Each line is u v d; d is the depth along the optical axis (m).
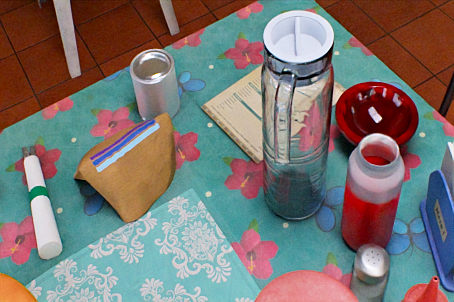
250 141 0.978
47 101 2.180
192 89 1.063
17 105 2.177
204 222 0.892
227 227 0.885
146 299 0.822
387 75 1.054
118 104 1.052
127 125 1.021
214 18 2.405
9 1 2.560
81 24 2.435
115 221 0.904
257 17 1.172
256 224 0.885
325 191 0.913
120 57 2.299
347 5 2.402
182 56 1.117
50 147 1.002
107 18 2.448
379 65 1.070
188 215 0.901
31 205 0.906
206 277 0.837
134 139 0.891
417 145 0.955
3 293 0.793
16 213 0.925
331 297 0.577
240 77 1.074
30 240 0.893
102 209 0.919
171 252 0.864
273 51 0.698
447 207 0.778
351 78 1.055
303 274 0.593
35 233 0.880
